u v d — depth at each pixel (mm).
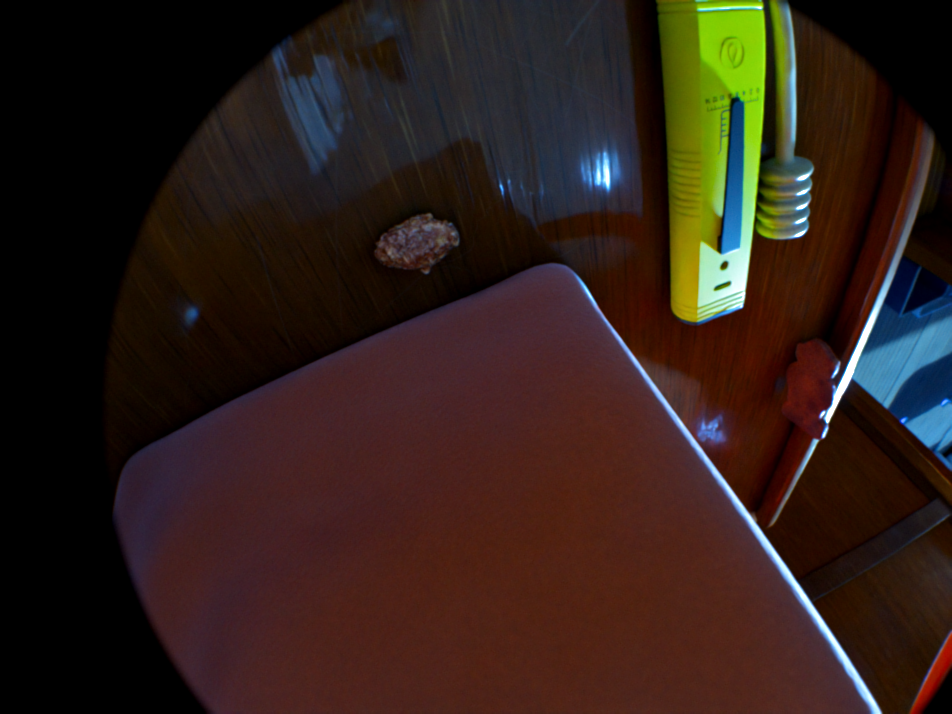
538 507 77
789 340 226
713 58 97
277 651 68
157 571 88
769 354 229
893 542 707
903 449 830
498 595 68
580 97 111
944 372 2689
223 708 63
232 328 121
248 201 100
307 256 116
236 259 108
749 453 307
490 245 134
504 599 67
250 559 88
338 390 123
